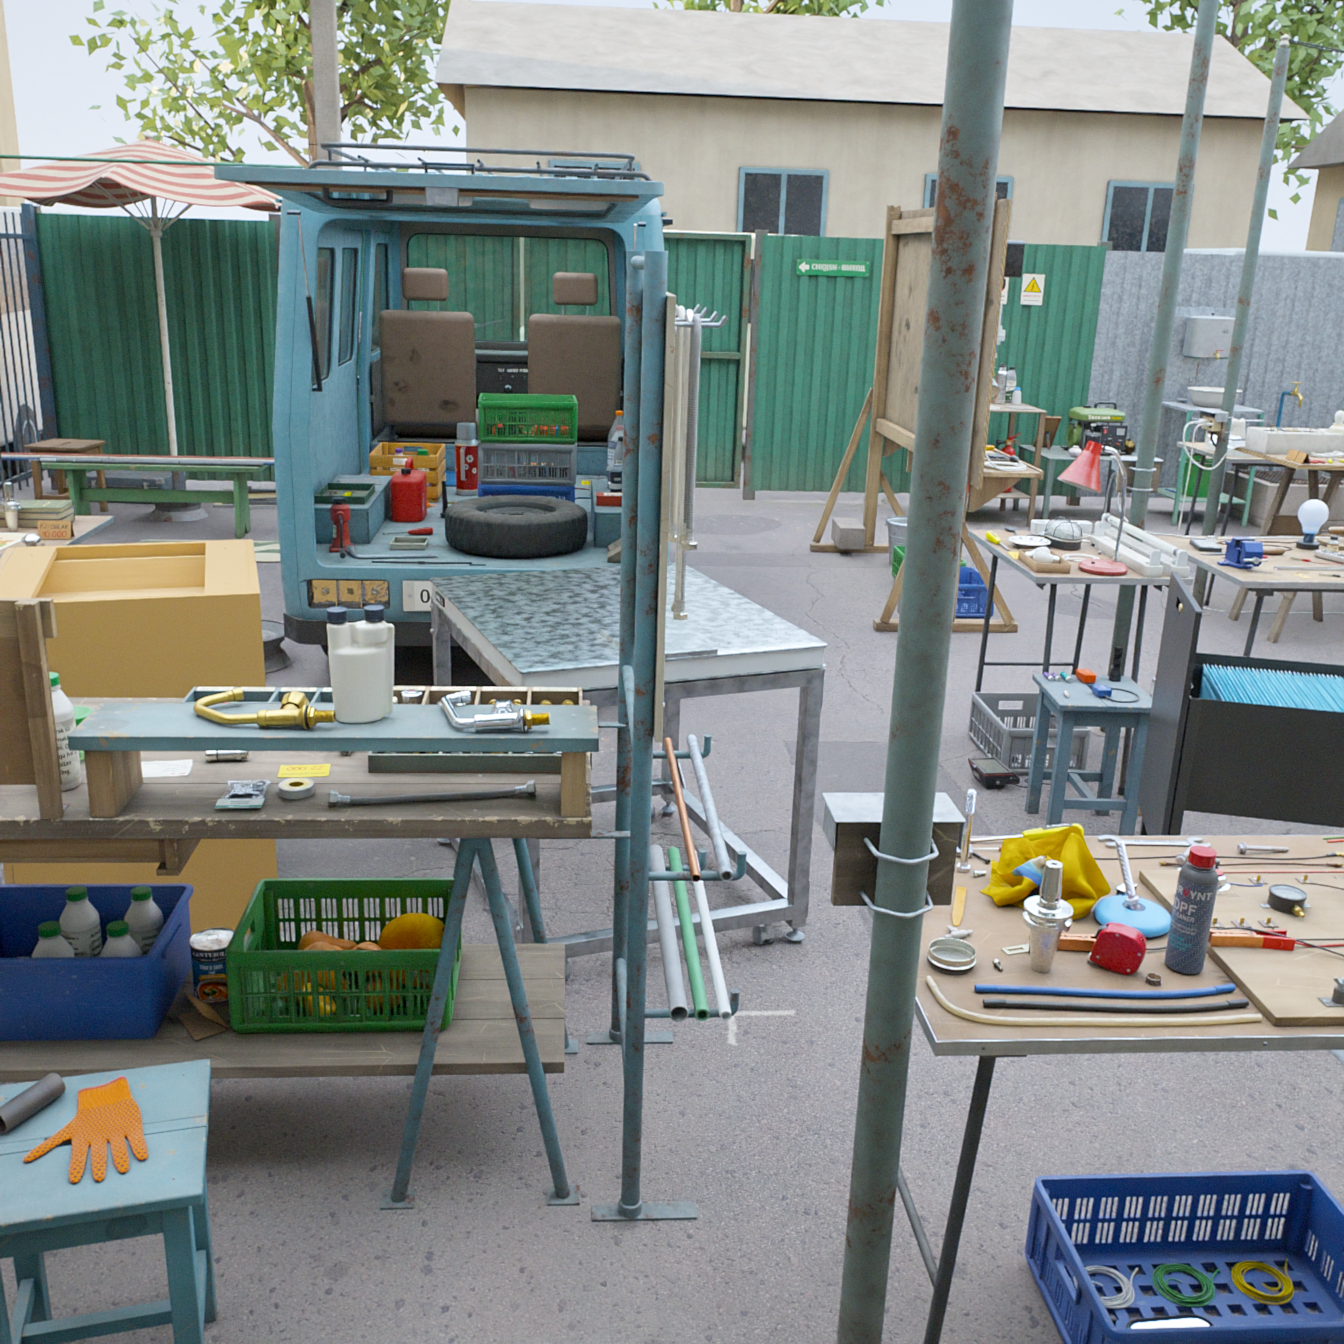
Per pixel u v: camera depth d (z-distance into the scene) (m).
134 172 7.111
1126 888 1.924
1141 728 3.892
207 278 8.770
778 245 8.986
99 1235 1.773
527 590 3.549
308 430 4.575
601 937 3.144
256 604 3.098
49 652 2.989
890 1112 1.669
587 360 6.550
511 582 3.629
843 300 9.114
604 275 9.003
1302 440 6.225
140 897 2.532
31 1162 1.814
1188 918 1.774
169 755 2.365
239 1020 2.424
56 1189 1.764
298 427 4.568
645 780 2.138
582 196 3.417
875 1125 1.675
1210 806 3.168
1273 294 9.323
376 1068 2.364
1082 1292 2.077
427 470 6.212
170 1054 2.372
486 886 2.236
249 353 8.932
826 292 9.096
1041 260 9.123
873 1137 1.681
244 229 8.695
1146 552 4.310
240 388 9.013
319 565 4.723
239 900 3.299
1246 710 3.086
